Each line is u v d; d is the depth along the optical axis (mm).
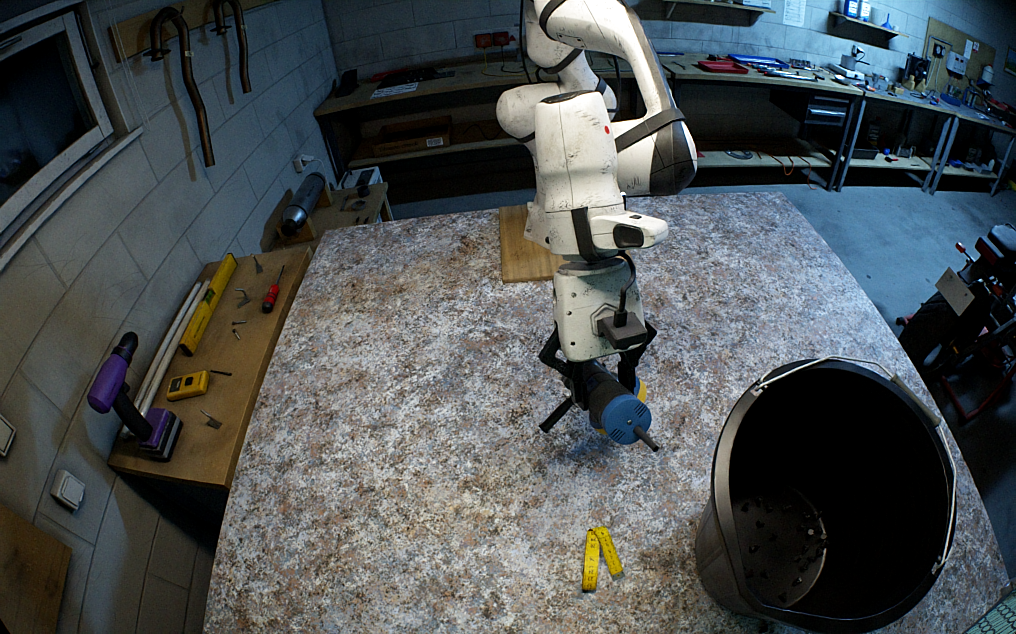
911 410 363
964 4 1927
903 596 220
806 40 2529
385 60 2632
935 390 1459
